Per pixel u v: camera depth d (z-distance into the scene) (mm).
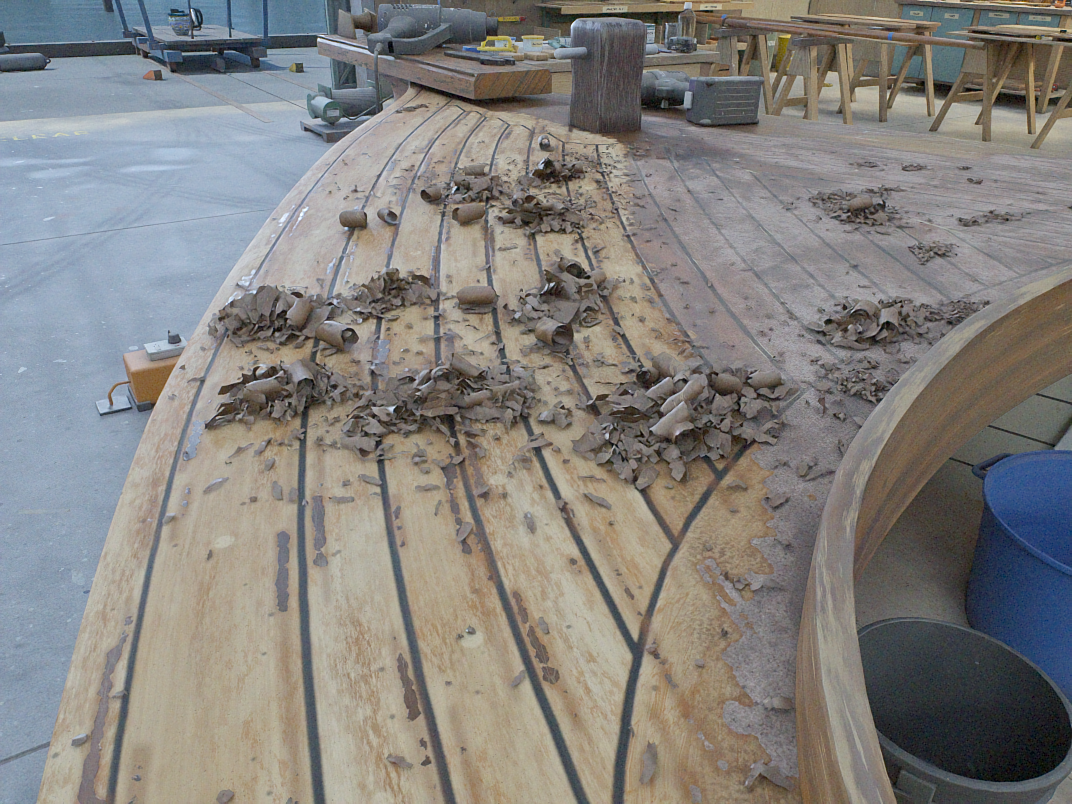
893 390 495
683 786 335
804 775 327
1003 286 763
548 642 403
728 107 1414
